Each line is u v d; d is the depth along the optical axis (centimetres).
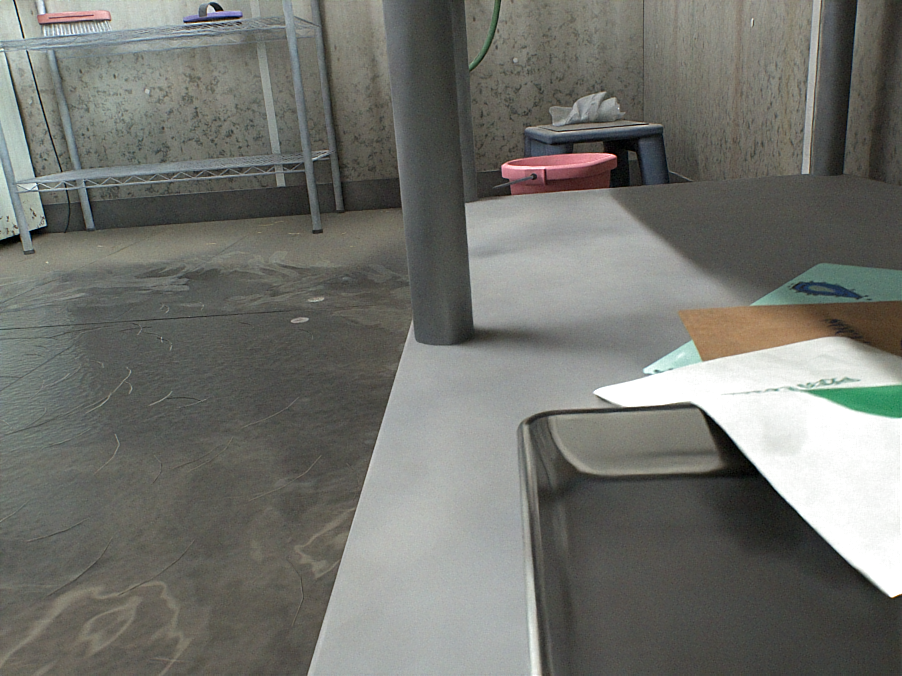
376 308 136.1
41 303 160.9
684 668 19.4
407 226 44.7
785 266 57.5
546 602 18.7
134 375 111.3
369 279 158.3
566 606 21.2
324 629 22.1
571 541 25.1
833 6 94.5
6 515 74.1
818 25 114.9
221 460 82.0
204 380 106.8
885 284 50.5
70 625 57.1
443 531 26.5
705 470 28.5
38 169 258.0
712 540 24.6
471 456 31.8
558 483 28.1
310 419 90.7
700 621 21.0
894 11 94.1
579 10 235.6
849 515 23.9
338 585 24.1
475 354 44.0
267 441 85.7
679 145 201.7
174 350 121.5
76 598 60.3
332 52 242.4
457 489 29.2
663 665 19.6
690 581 22.7
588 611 21.8
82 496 76.6
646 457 28.7
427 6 40.2
